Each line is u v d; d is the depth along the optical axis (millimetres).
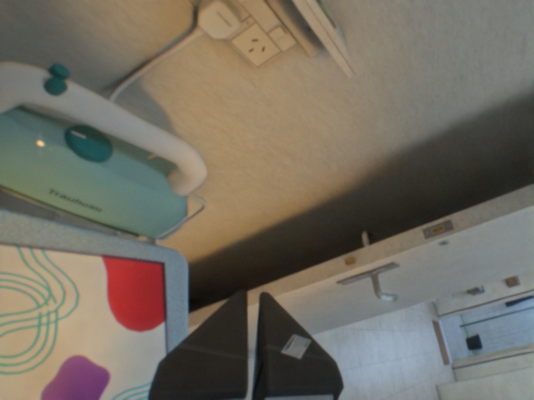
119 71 447
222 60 464
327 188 837
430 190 968
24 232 320
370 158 758
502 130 765
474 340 7175
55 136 321
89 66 433
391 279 863
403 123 670
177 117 537
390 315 3603
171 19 402
